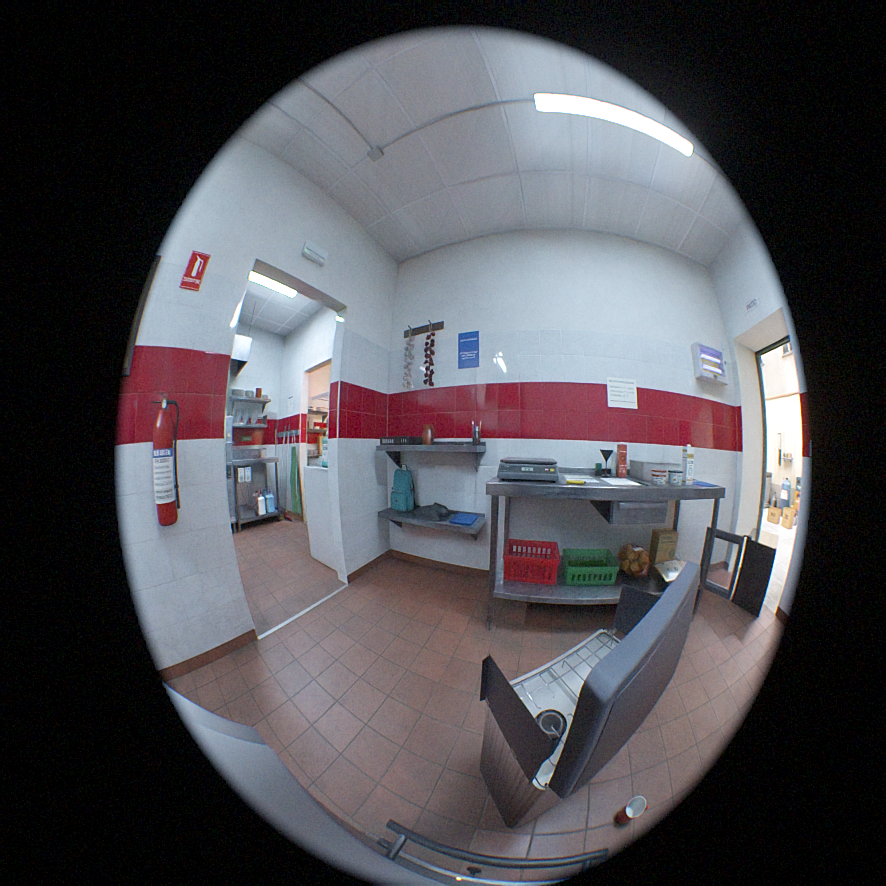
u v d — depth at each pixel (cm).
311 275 118.4
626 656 19.5
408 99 43.6
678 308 122.0
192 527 49.0
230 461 194.1
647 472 119.7
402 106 48.2
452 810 30.9
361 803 25.9
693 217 54.3
